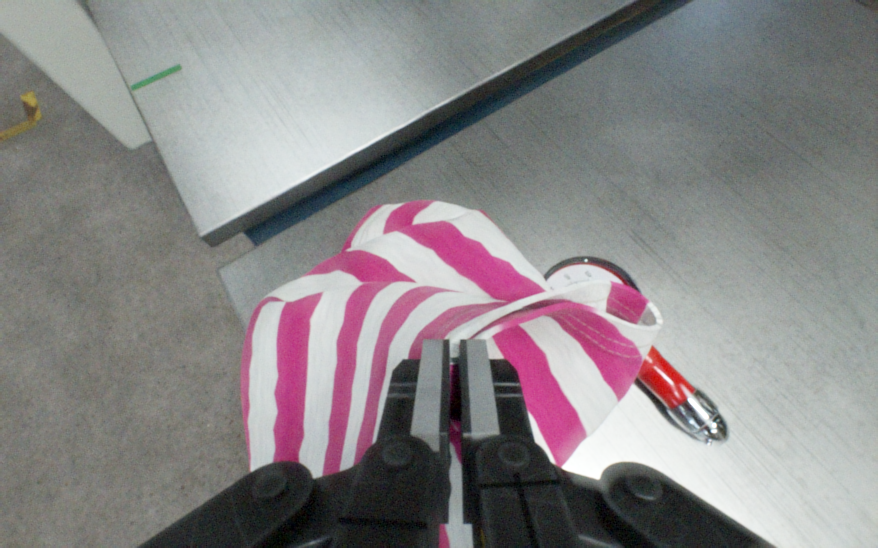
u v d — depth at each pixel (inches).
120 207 44.68
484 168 12.52
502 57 14.45
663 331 10.22
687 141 12.57
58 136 49.45
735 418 9.33
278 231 14.96
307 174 12.75
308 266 11.44
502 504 2.38
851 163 11.96
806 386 9.53
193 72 14.90
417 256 9.98
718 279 10.70
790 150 12.25
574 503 2.60
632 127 12.90
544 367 8.12
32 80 53.78
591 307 7.00
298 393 8.99
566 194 12.00
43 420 35.71
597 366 7.62
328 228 11.91
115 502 32.79
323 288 10.41
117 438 34.80
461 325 5.30
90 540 31.78
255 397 9.43
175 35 15.80
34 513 32.75
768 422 9.26
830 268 10.68
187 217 43.72
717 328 10.18
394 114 13.60
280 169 12.89
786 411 9.34
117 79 18.67
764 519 8.52
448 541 5.62
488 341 8.73
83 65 17.60
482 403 3.27
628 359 7.46
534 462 2.66
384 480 2.54
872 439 9.02
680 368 9.83
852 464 8.84
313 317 8.85
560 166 12.42
